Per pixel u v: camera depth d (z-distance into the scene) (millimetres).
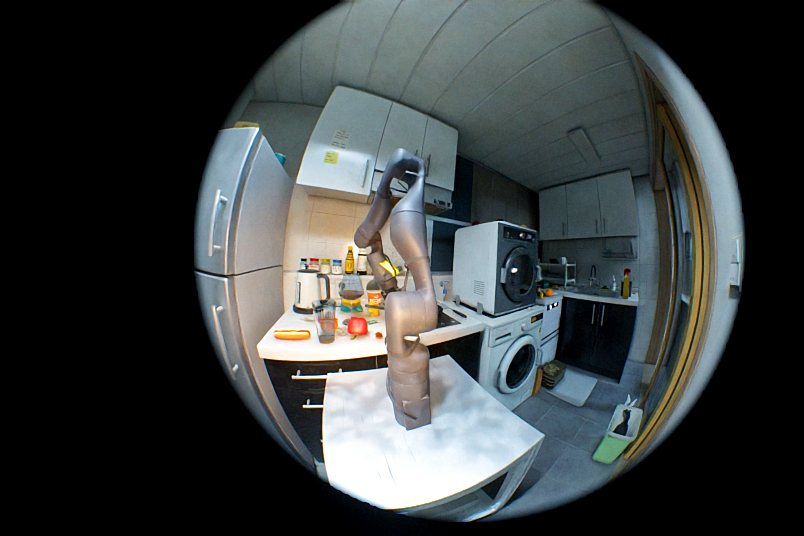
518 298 1043
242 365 173
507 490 204
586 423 726
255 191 334
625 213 1447
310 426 300
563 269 2265
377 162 881
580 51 469
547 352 1483
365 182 843
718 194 149
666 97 250
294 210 810
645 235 1442
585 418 778
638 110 687
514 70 705
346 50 463
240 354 184
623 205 1464
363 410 282
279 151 696
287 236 783
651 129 703
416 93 900
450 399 381
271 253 526
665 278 1213
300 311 604
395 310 280
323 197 927
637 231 1340
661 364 607
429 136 1091
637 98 598
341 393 314
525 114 1055
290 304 699
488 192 1884
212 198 146
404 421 262
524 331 1034
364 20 311
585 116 941
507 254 1040
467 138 1402
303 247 847
